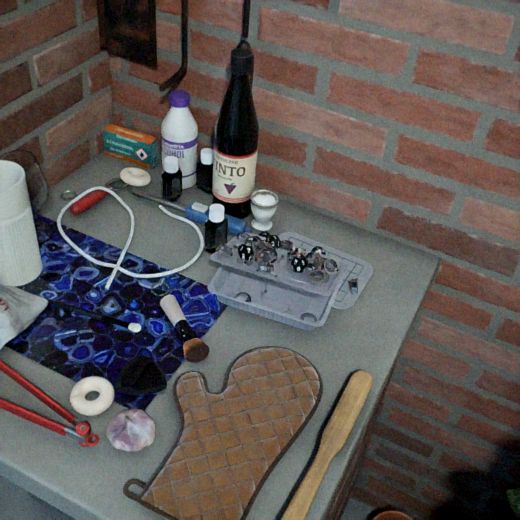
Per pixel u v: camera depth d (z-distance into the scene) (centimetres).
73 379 88.0
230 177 110.6
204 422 81.5
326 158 113.3
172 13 110.9
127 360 91.1
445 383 131.1
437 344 126.3
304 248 103.8
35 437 81.1
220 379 90.1
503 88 92.6
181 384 85.9
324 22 99.4
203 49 112.2
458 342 123.4
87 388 85.4
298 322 96.9
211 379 90.0
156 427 83.5
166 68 118.2
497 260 109.2
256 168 121.9
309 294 103.5
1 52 98.5
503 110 94.5
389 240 116.5
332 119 108.4
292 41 103.6
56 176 121.4
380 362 94.8
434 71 95.8
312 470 76.5
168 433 83.0
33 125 110.8
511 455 134.4
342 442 80.0
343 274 100.9
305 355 94.6
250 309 99.1
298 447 83.0
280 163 118.8
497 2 86.7
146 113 126.8
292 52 104.8
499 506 145.2
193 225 114.5
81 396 84.6
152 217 116.0
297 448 82.9
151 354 92.3
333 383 91.2
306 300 102.5
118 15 113.1
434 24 92.0
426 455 146.9
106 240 110.3
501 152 98.2
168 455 78.7
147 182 121.5
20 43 101.3
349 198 116.0
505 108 94.2
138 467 79.1
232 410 83.1
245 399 84.6
